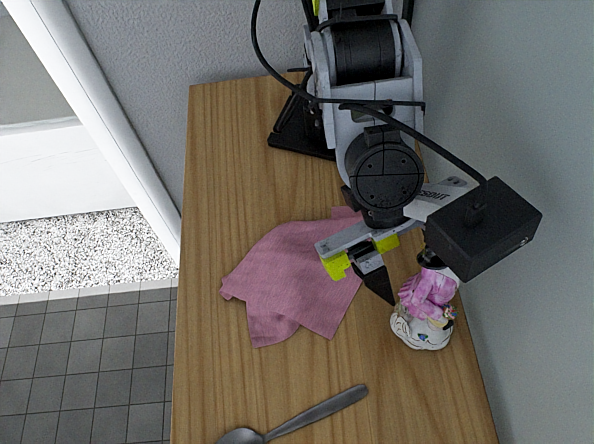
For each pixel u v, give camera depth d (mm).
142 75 846
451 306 467
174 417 540
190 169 724
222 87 810
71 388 1373
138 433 1293
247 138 746
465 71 528
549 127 360
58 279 1564
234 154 731
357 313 584
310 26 456
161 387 1353
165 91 882
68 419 1328
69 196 1598
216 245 651
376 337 567
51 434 1311
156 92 882
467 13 500
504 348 505
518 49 395
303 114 749
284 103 777
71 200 1618
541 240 395
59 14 720
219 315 599
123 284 1534
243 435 521
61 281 1559
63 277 1566
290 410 533
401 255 619
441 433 507
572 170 335
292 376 552
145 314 1473
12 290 1558
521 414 476
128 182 1081
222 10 752
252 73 863
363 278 474
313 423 524
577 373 358
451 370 539
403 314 542
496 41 437
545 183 377
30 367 1416
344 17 389
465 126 549
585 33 301
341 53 390
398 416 520
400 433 511
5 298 1545
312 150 710
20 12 712
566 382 377
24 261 1612
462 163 303
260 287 598
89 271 1569
